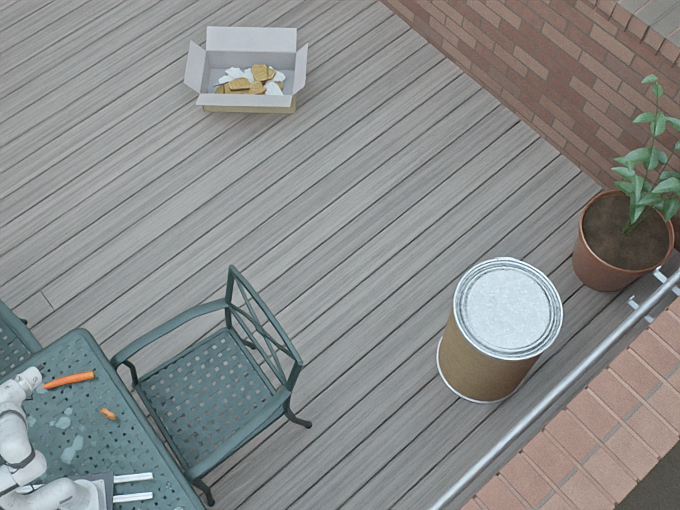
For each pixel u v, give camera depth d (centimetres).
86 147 403.1
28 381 227.6
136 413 265.8
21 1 450.3
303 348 351.2
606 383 193.3
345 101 413.6
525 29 357.9
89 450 260.5
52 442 262.0
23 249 376.8
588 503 180.4
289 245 375.0
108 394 269.1
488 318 286.7
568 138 383.5
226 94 396.6
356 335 353.5
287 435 333.4
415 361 347.3
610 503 180.3
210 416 295.4
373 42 431.4
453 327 297.1
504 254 370.6
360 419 336.0
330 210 383.3
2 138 406.7
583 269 351.5
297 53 407.6
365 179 391.1
